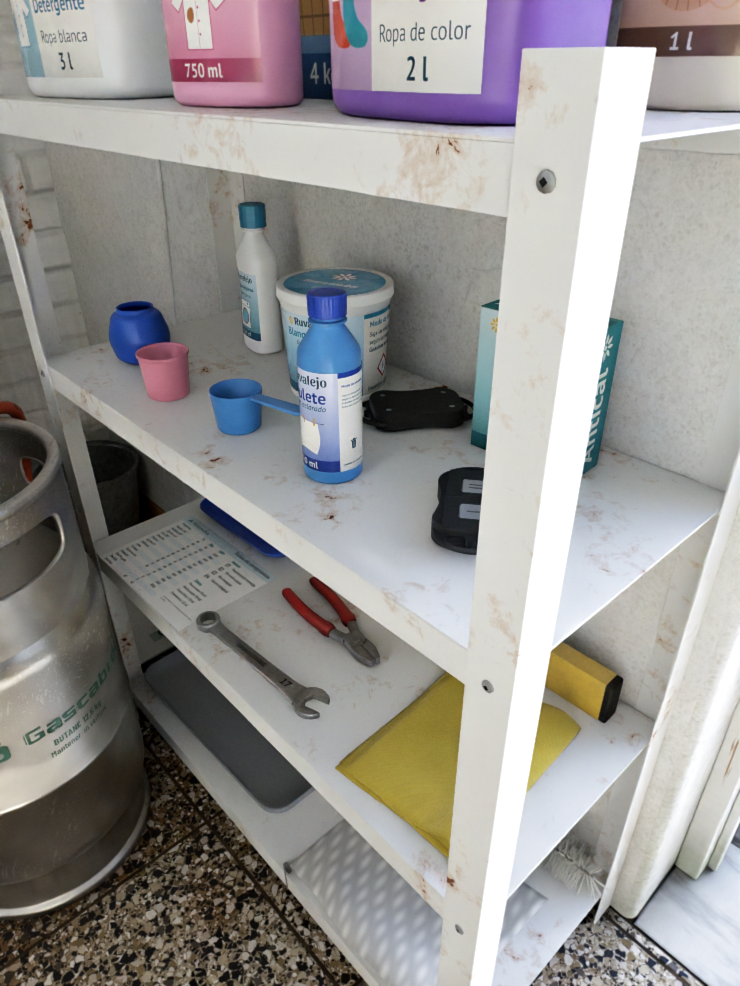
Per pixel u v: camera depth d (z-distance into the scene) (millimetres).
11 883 862
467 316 734
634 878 864
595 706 738
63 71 623
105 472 1639
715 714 729
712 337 556
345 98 392
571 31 318
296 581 947
